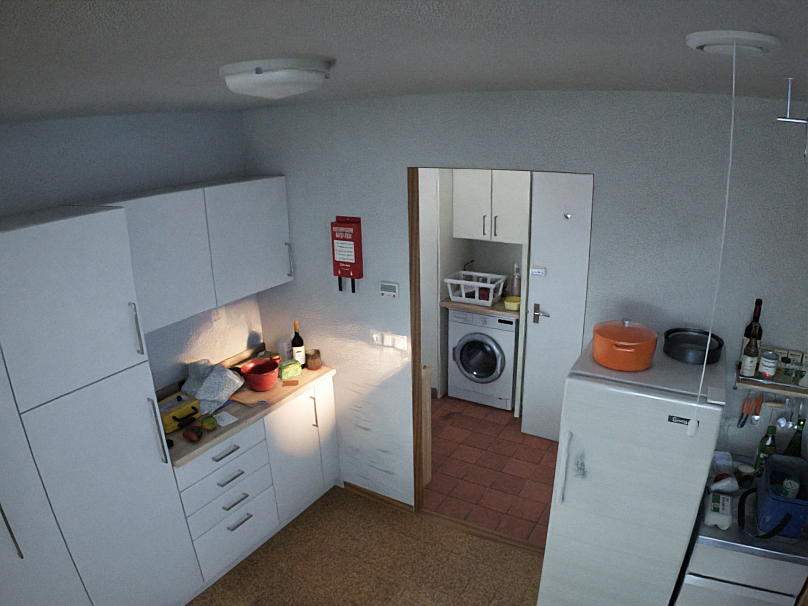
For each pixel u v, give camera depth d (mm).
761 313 1985
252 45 970
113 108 2044
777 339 1973
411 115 2562
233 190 2756
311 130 2893
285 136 2998
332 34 916
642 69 1340
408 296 2869
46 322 1756
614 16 737
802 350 1925
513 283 4392
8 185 2013
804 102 1679
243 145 3172
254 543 2890
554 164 2278
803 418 1915
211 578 2621
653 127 2019
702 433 1642
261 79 1191
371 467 3383
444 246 4449
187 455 2380
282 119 2976
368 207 2842
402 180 2691
